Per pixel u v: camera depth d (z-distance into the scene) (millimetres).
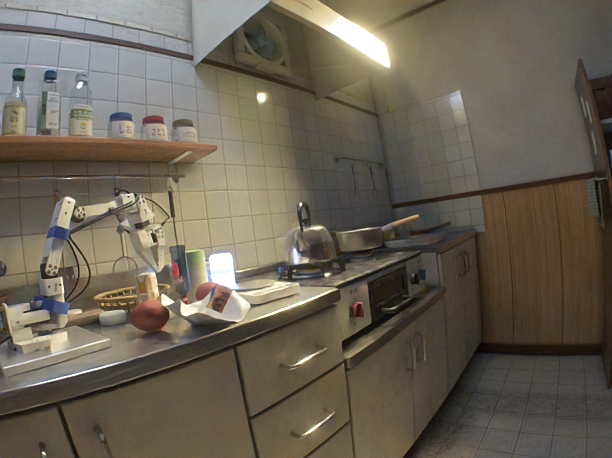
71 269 774
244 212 1325
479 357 1799
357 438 789
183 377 477
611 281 1117
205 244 1176
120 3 986
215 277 885
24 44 734
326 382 722
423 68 2008
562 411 1020
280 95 1563
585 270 1403
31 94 762
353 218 1893
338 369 759
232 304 598
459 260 1566
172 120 1124
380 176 2202
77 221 528
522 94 1581
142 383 427
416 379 1080
